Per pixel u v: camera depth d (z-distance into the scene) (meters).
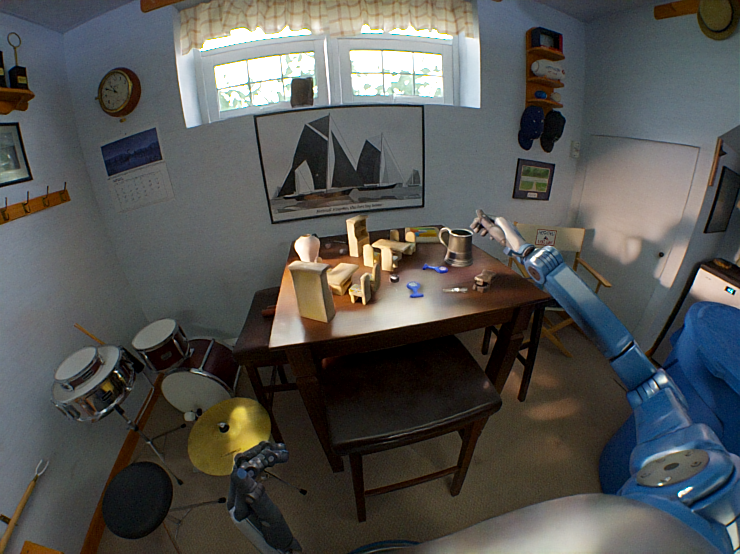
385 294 0.767
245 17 0.856
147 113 0.942
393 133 1.250
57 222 0.796
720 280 0.803
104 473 0.808
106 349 0.839
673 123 0.762
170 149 1.064
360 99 1.338
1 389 0.441
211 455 0.701
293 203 1.338
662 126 0.829
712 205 0.765
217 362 1.254
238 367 1.387
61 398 0.584
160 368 1.013
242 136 1.126
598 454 0.915
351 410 0.604
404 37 1.177
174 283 1.415
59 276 0.808
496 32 1.027
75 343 0.862
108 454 0.880
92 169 0.978
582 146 1.416
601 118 1.195
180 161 1.107
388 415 0.594
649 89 0.816
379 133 1.239
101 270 1.102
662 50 0.640
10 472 0.367
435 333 0.729
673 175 0.857
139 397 1.250
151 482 0.609
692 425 0.156
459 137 1.321
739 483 0.057
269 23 0.913
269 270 1.508
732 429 0.293
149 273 1.347
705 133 0.615
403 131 1.252
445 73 1.320
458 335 1.864
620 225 1.277
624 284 1.309
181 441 1.155
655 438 0.191
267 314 0.992
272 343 0.597
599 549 0.053
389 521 0.848
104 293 1.113
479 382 0.644
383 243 0.981
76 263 0.921
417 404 0.618
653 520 0.055
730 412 0.308
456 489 0.869
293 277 0.631
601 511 0.073
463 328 0.743
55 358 0.729
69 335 0.833
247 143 1.148
